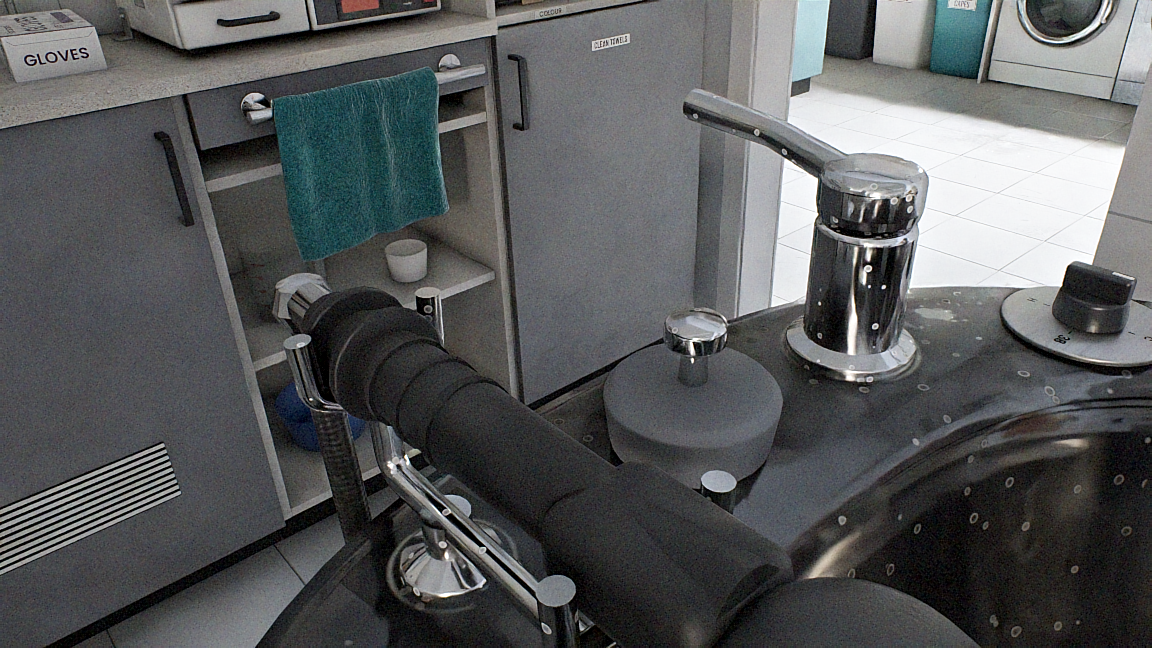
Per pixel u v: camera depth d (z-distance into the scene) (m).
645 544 0.168
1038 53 4.204
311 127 1.251
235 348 1.373
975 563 0.356
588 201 1.777
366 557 0.278
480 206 1.682
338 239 1.334
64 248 1.156
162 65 1.222
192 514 1.430
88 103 1.102
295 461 1.705
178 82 1.164
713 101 0.387
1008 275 2.525
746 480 0.308
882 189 0.324
